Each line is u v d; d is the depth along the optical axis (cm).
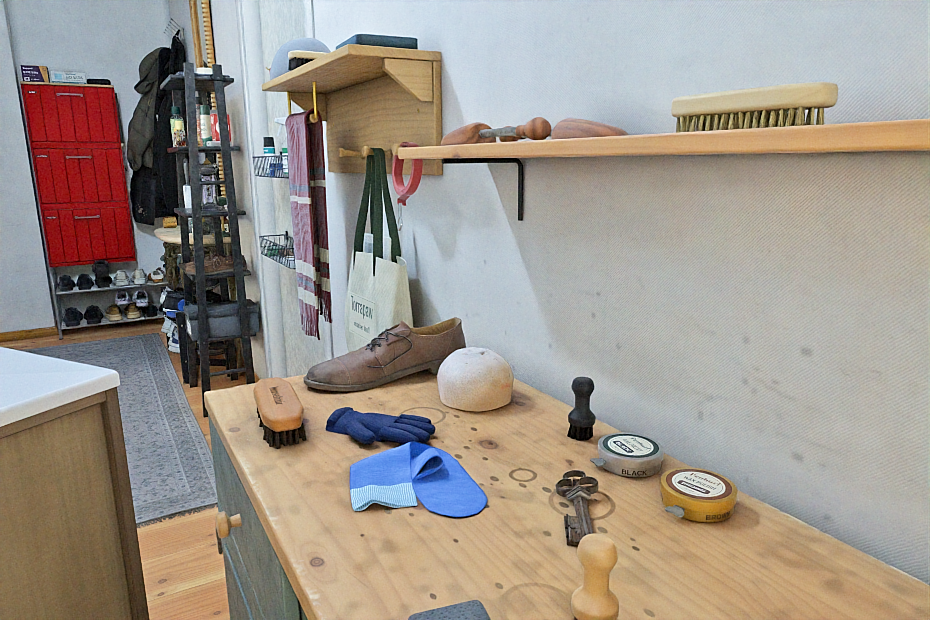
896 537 59.4
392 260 141.8
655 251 81.0
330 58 121.3
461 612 48.1
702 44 71.2
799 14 61.4
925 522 57.1
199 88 285.1
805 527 64.2
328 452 82.0
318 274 174.6
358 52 113.9
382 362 106.3
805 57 61.4
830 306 62.2
